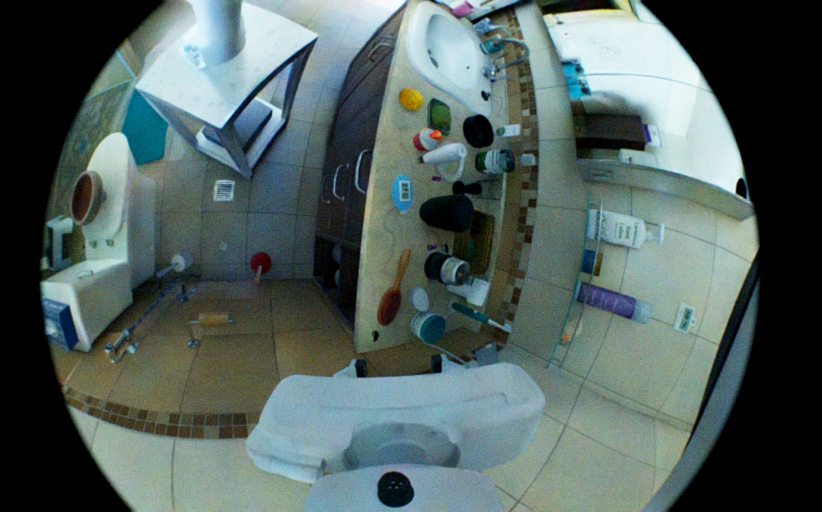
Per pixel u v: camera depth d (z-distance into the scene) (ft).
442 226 1.668
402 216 1.791
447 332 2.601
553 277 1.814
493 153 1.926
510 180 2.174
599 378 1.254
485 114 2.008
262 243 3.431
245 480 0.460
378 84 1.745
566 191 1.620
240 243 3.171
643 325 0.946
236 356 1.387
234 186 2.835
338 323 2.457
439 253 2.059
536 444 0.880
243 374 1.221
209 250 2.812
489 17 1.602
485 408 0.348
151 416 0.396
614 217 1.029
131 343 0.689
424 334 1.994
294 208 3.639
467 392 0.402
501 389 0.388
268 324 2.069
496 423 0.267
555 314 1.779
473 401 0.377
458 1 1.596
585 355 1.441
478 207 2.370
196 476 0.301
